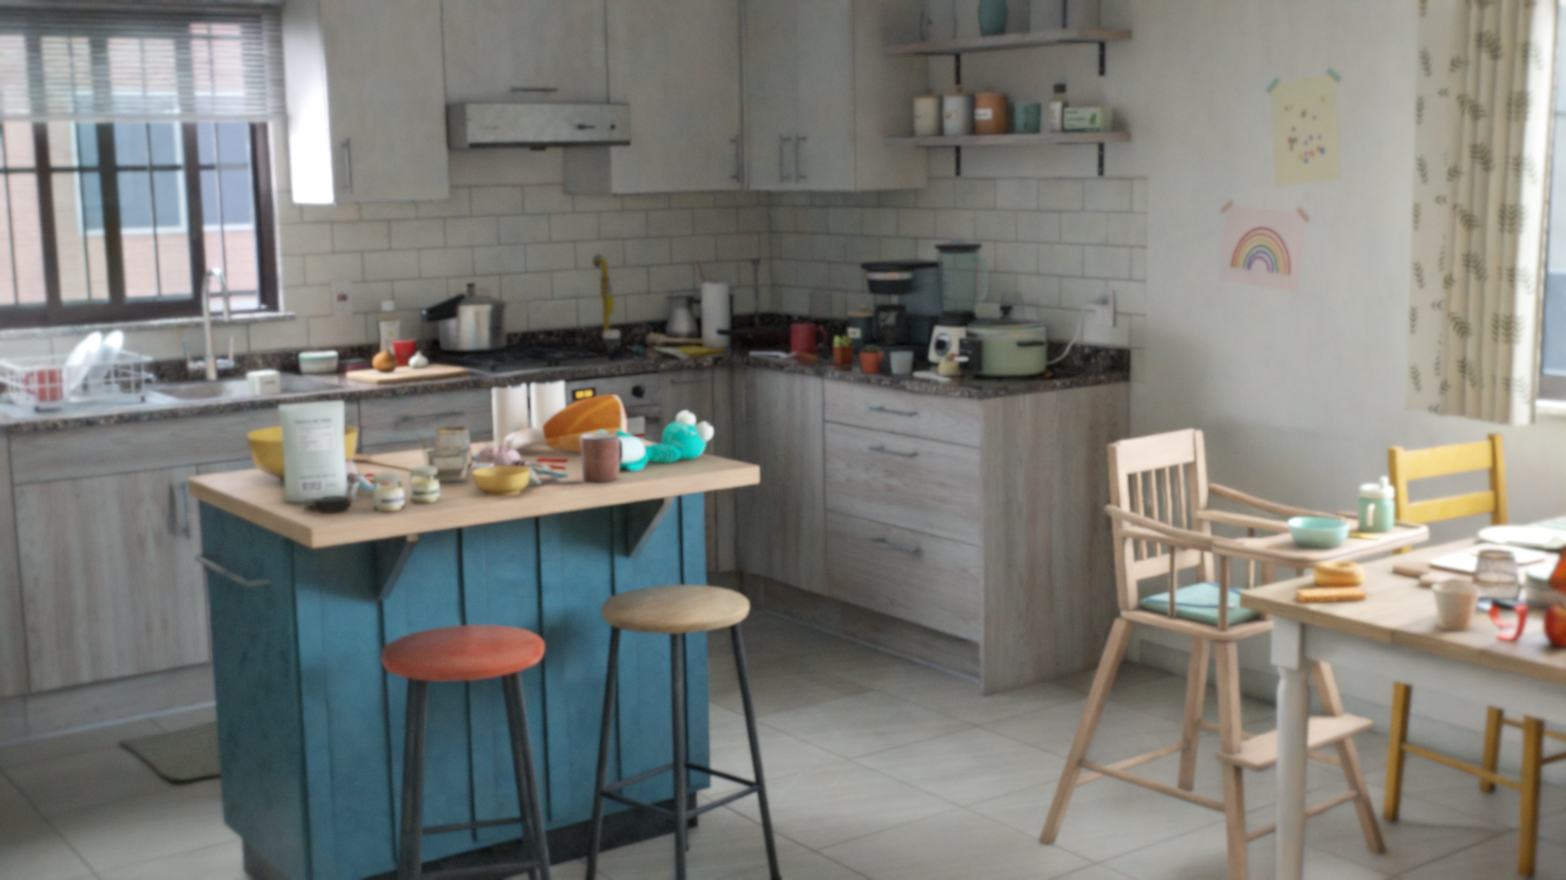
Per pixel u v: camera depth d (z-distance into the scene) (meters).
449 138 5.797
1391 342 4.776
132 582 5.134
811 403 5.901
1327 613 3.270
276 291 5.916
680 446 4.084
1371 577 3.529
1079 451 5.441
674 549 4.168
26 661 5.008
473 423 5.701
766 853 3.987
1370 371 4.839
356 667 3.740
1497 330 4.353
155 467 5.134
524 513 3.701
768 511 6.167
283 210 5.868
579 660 4.053
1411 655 3.206
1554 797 4.428
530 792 3.533
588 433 4.208
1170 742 4.889
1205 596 4.089
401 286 6.137
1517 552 3.599
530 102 5.964
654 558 4.138
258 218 5.887
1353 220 4.832
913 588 5.572
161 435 5.134
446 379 5.643
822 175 6.135
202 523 4.033
